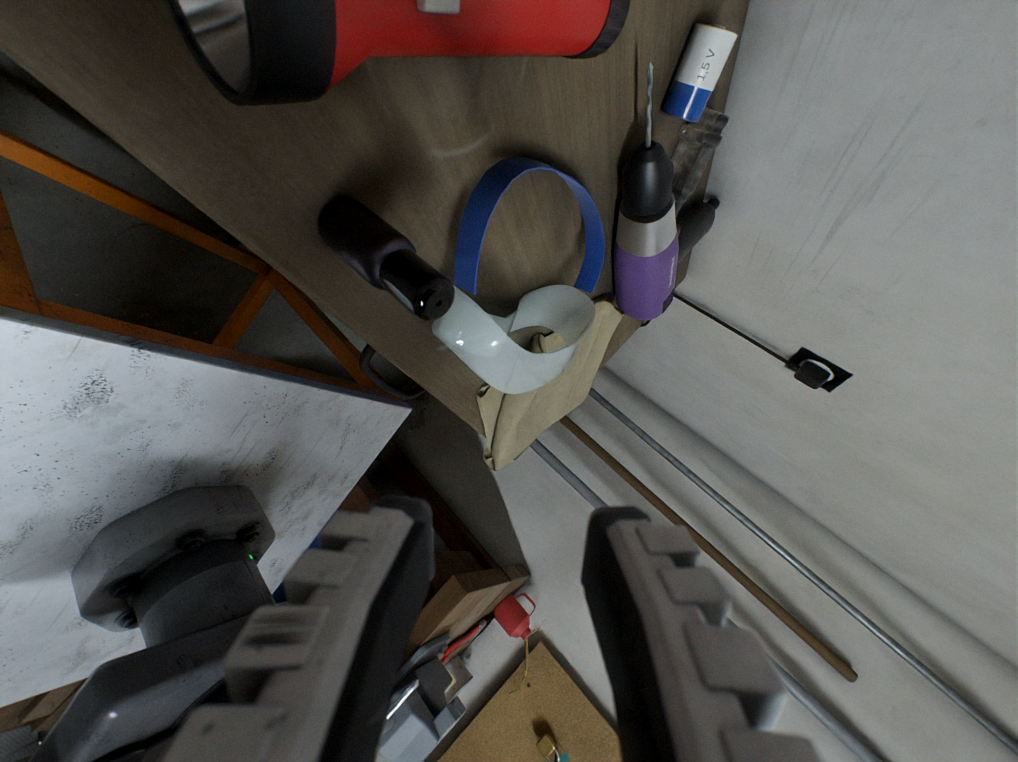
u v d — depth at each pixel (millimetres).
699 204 504
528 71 236
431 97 205
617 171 362
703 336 817
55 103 616
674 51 317
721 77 389
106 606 378
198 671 307
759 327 672
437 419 1534
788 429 852
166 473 389
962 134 319
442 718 642
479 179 258
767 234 522
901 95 328
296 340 1159
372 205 218
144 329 336
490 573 932
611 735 1023
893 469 699
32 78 588
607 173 353
